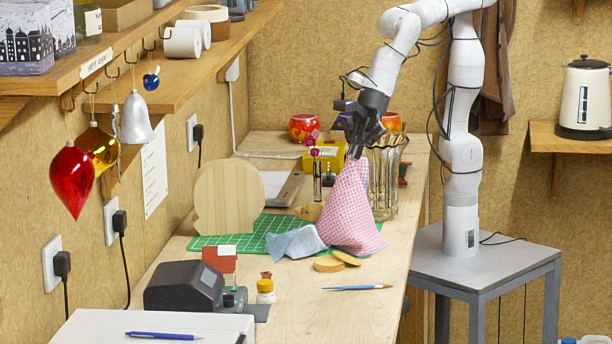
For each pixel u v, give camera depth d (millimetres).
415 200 3388
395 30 2971
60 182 1691
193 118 3312
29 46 1596
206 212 3111
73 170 1687
